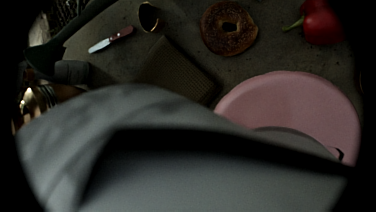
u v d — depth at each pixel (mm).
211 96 313
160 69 341
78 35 484
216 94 321
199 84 309
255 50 274
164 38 322
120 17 391
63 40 282
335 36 179
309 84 153
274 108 173
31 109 282
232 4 253
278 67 264
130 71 409
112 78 444
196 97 315
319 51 231
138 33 376
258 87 176
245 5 265
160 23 327
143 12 341
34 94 287
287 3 236
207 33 275
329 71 229
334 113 147
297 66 250
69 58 530
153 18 350
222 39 269
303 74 158
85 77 480
